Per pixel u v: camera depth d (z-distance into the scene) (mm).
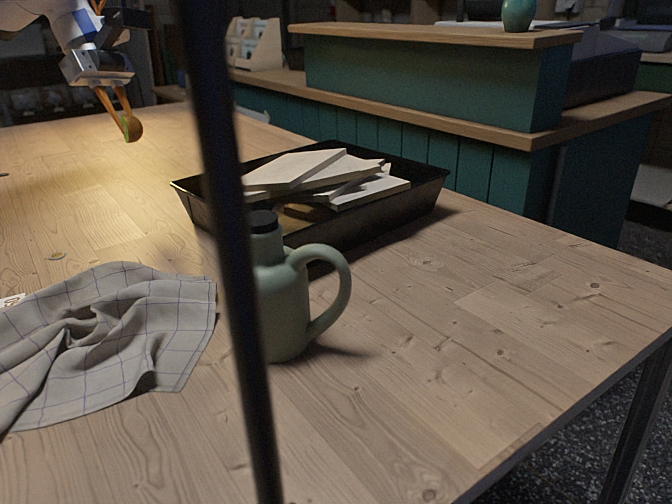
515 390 490
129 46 4537
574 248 748
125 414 478
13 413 470
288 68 2038
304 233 665
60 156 1283
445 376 510
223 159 199
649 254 2427
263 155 1235
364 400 484
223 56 184
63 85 4398
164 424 465
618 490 818
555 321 588
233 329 240
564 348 544
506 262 717
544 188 1135
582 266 700
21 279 718
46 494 404
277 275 494
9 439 456
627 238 2586
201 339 577
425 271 701
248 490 400
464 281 674
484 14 1333
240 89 2014
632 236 2604
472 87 1096
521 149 1021
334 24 1459
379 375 515
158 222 885
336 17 4490
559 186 1174
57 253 783
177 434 454
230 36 2192
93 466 426
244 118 1613
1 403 479
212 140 194
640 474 1349
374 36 1226
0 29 877
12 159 1272
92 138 1441
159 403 490
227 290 229
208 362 542
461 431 446
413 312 613
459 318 599
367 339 568
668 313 595
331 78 1502
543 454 1415
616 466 807
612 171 1317
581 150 1174
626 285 652
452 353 542
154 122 1602
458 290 654
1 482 415
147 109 1793
